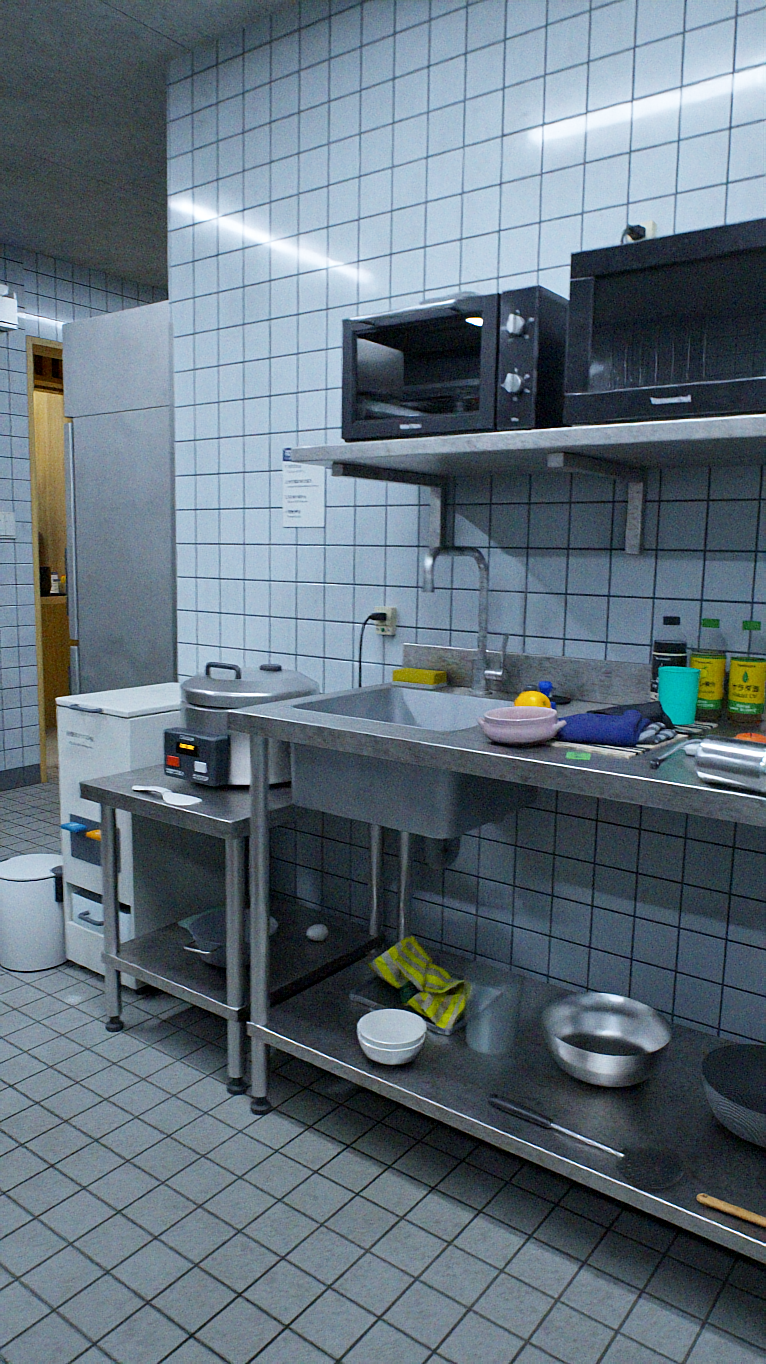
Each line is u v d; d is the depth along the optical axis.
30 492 4.381
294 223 2.353
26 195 3.562
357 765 1.750
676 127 1.769
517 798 1.846
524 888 2.157
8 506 4.298
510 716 1.588
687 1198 1.394
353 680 2.398
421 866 2.330
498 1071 1.736
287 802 2.005
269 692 2.070
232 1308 1.422
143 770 2.270
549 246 1.950
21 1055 2.128
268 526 2.518
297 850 2.584
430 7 2.055
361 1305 1.433
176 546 2.747
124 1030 2.249
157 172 3.331
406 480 2.032
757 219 1.338
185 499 2.703
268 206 2.398
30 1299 1.430
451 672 2.173
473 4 1.992
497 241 2.021
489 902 2.220
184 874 2.488
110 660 3.156
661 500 1.867
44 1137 1.831
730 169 1.719
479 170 2.028
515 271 2.003
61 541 6.314
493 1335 1.380
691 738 1.592
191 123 2.530
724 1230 1.333
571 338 1.529
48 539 6.401
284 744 2.100
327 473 2.376
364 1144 1.831
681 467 1.813
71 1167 1.744
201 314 2.585
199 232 2.556
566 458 1.579
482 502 2.114
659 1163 1.466
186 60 2.517
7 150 3.151
